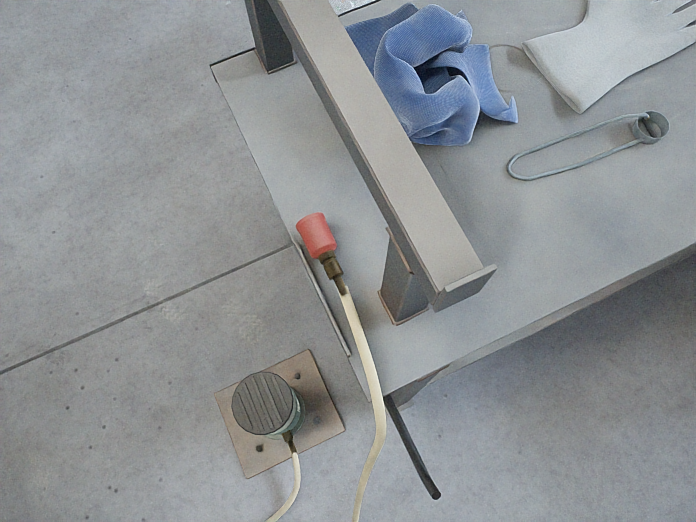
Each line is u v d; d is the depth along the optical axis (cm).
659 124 66.8
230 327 112.6
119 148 126.1
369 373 56.2
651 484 102.3
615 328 111.7
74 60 134.0
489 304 60.2
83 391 108.7
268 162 66.1
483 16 72.7
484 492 102.2
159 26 137.0
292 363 109.3
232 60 70.8
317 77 44.7
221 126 127.7
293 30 45.8
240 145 126.1
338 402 107.6
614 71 68.4
